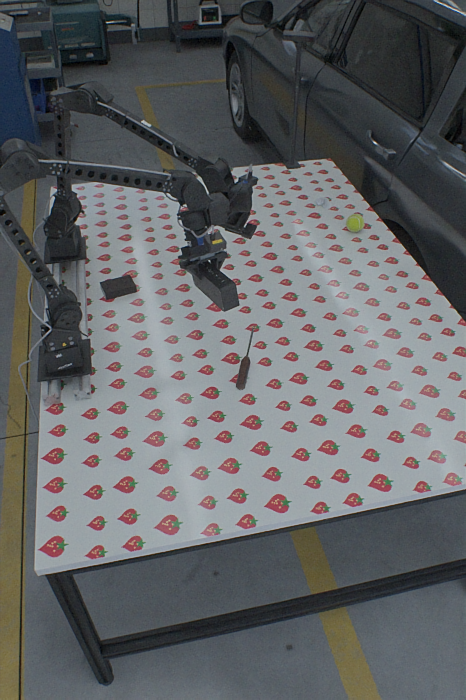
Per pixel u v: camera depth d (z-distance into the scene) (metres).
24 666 1.656
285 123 3.345
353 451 1.347
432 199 1.973
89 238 2.068
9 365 2.621
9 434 2.316
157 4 6.647
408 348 1.616
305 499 1.250
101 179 1.254
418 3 2.247
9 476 2.163
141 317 1.726
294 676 1.636
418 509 2.048
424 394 1.482
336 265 1.929
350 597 1.588
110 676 1.580
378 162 2.290
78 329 1.437
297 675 1.638
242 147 4.448
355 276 1.880
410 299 1.786
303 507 1.235
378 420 1.418
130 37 6.810
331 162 2.541
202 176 1.566
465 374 1.536
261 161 4.252
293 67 3.077
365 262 1.942
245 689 1.611
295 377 1.532
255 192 2.327
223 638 1.718
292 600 1.583
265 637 1.720
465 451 1.344
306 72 2.977
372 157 2.333
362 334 1.662
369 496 1.254
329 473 1.301
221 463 1.324
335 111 2.651
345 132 2.548
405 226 2.138
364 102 2.455
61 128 1.612
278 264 1.934
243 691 1.607
